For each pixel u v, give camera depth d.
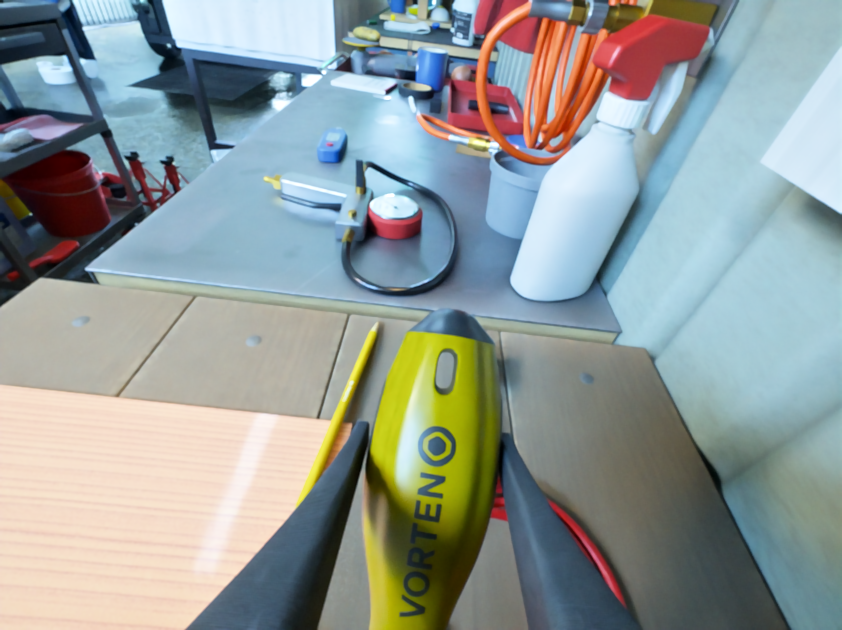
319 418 0.266
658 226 0.355
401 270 0.427
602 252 0.383
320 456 0.228
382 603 0.096
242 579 0.062
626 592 0.203
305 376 0.284
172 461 0.225
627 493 0.243
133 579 0.182
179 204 0.481
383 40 1.488
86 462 0.219
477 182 0.629
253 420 0.249
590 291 0.435
